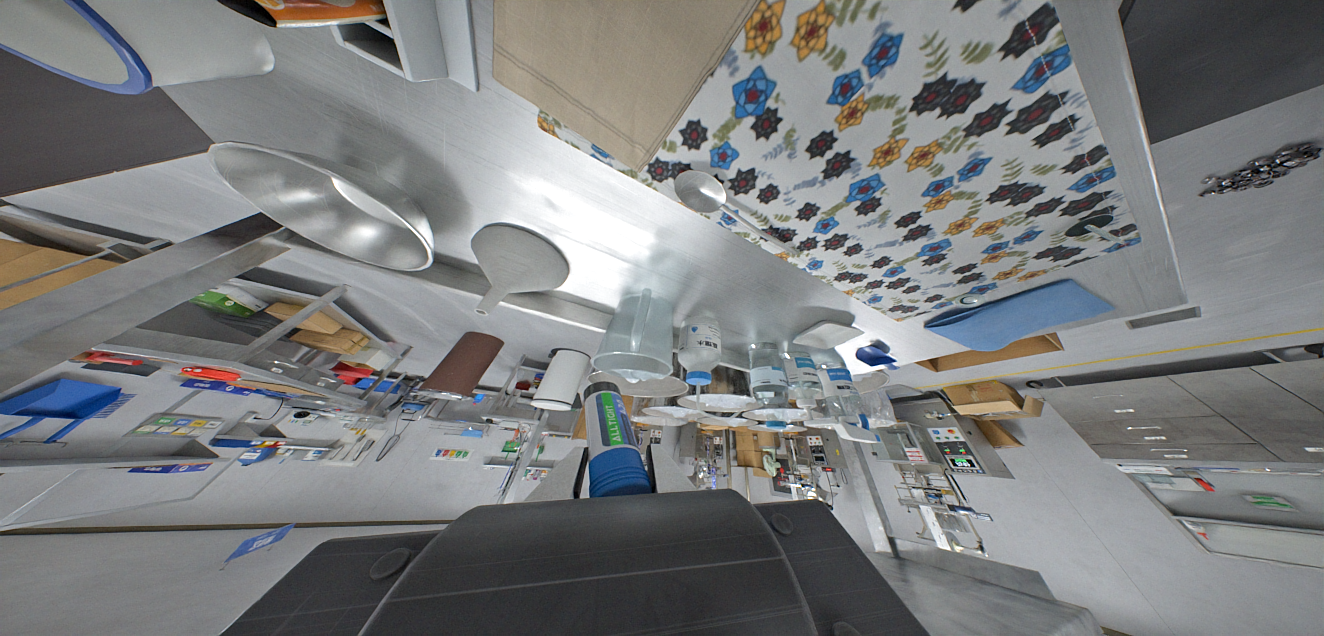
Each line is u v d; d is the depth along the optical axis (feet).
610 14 0.467
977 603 0.964
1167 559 6.313
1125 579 6.618
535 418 7.642
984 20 0.450
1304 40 0.687
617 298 1.337
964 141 0.612
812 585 0.188
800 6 0.450
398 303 5.928
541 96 0.583
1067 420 6.569
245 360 4.177
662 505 0.191
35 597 4.879
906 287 1.097
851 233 0.869
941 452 8.105
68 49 0.449
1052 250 0.874
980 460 7.384
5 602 4.695
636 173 0.737
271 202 0.769
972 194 0.723
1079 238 0.825
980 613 0.892
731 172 0.716
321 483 10.222
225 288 4.649
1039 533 7.883
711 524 0.172
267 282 5.491
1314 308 3.950
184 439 5.576
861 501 1.671
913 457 7.946
